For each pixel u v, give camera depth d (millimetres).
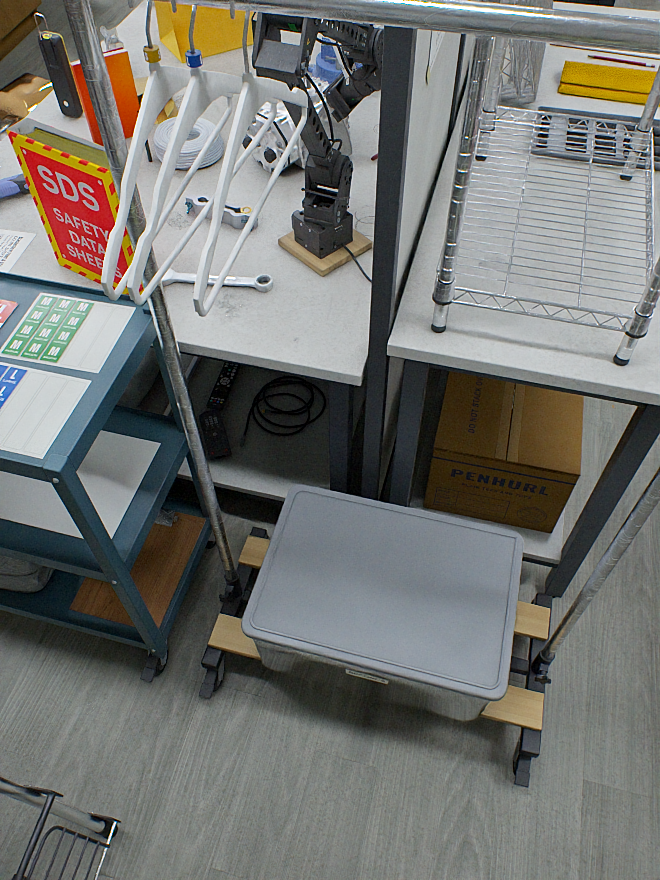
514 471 1598
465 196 1039
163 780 1608
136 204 853
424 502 1790
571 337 1249
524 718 1536
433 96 1261
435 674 1350
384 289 1175
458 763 1624
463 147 976
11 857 1519
